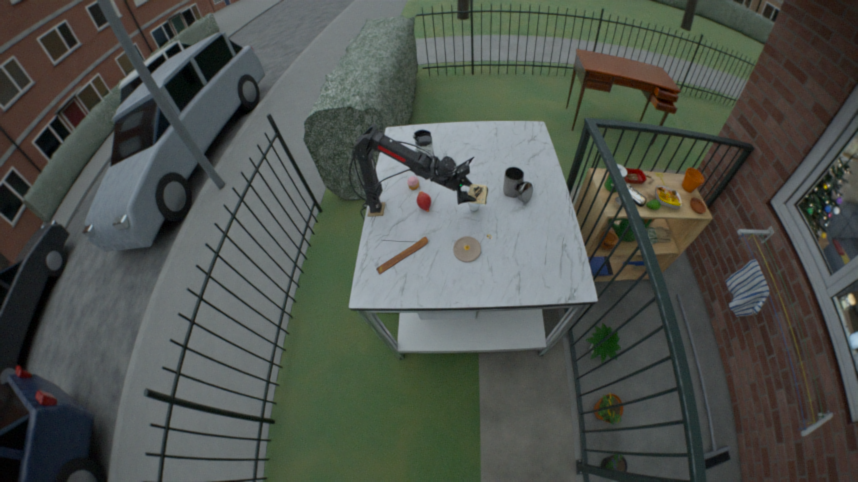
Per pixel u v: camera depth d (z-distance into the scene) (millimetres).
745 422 1271
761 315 1276
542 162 1481
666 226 1789
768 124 1094
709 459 1265
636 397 1619
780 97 944
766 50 934
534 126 1653
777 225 1141
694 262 2018
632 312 1923
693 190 1429
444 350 1683
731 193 1540
